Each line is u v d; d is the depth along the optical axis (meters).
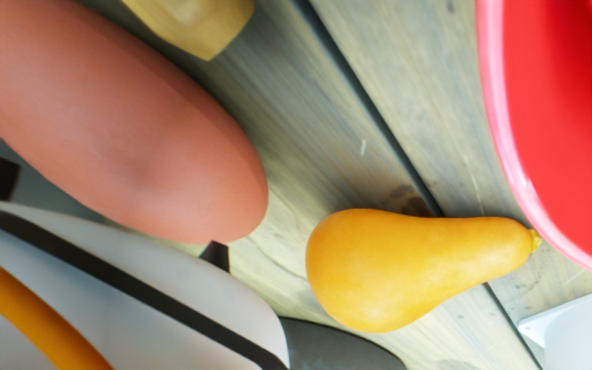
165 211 0.121
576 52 0.099
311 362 0.279
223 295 0.087
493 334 0.314
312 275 0.155
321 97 0.139
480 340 0.325
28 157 0.108
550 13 0.080
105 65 0.103
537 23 0.066
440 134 0.151
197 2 0.092
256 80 0.135
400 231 0.161
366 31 0.121
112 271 0.066
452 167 0.165
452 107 0.142
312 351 0.283
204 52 0.101
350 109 0.143
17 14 0.095
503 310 0.290
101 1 0.118
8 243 0.063
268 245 0.214
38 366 0.055
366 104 0.145
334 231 0.152
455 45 0.124
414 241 0.162
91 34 0.103
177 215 0.123
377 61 0.128
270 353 0.071
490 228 0.174
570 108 0.089
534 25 0.063
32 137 0.103
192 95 0.119
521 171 0.062
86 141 0.104
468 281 0.181
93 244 0.071
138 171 0.111
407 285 0.162
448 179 0.171
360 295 0.155
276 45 0.125
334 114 0.145
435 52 0.126
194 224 0.129
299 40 0.124
